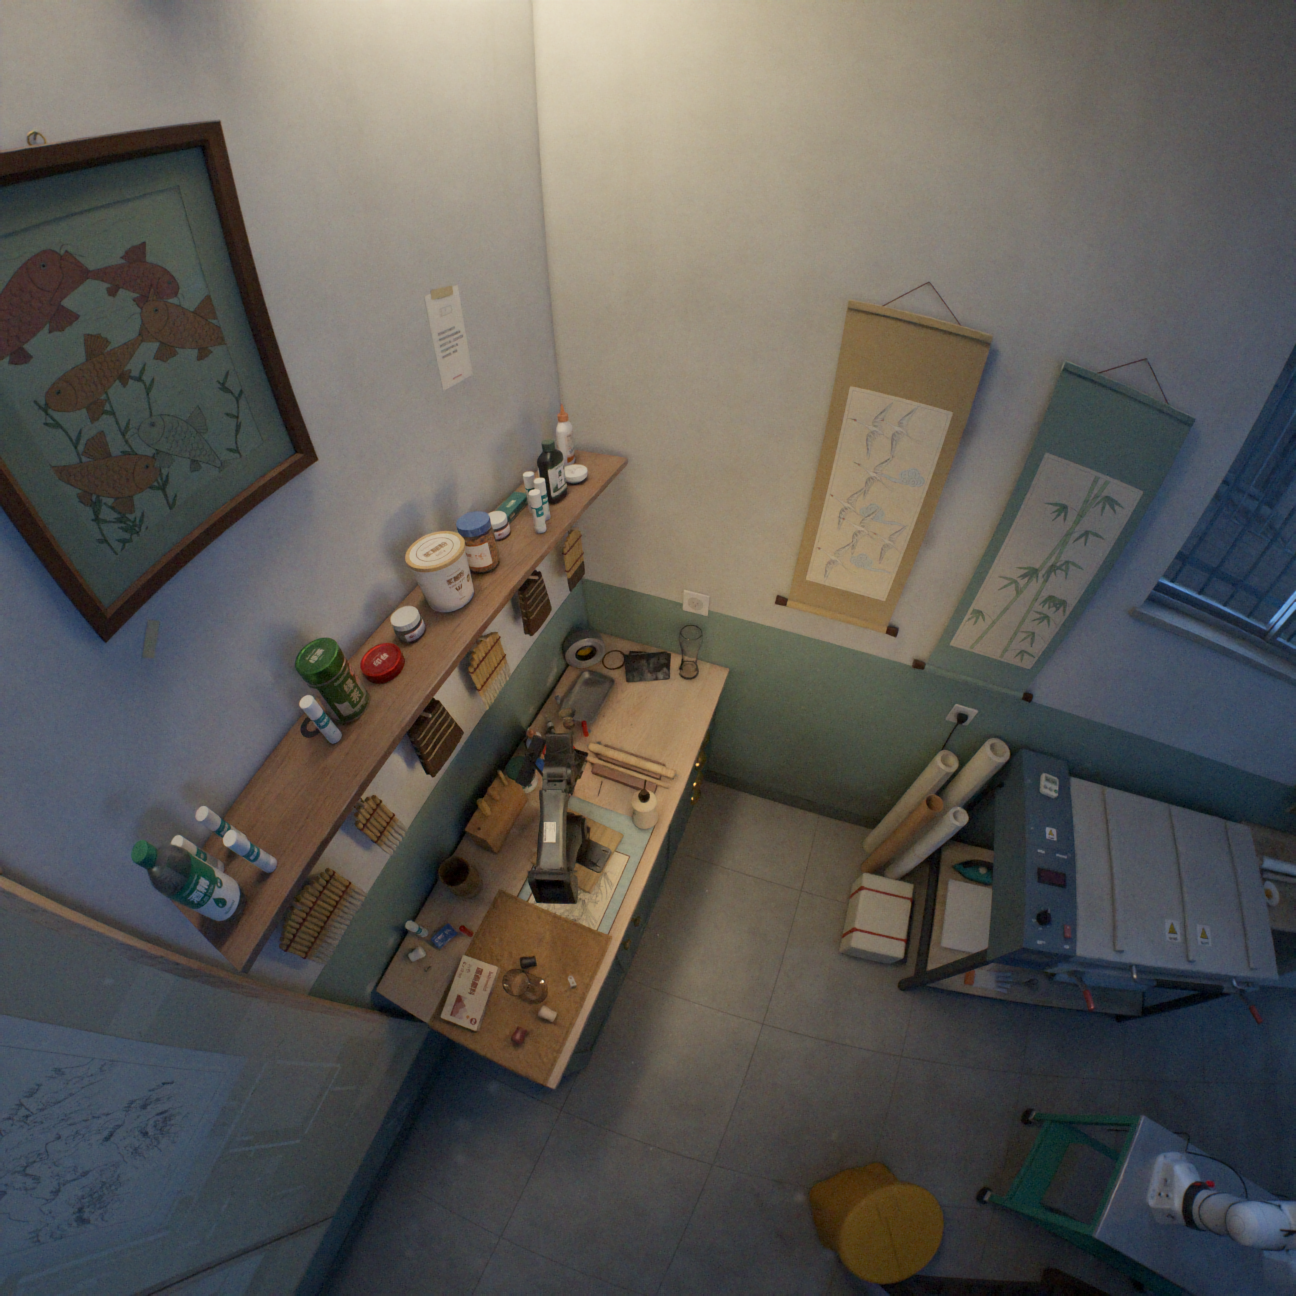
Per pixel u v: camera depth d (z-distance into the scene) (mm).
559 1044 1028
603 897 1288
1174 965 961
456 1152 1324
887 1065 1557
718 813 2341
